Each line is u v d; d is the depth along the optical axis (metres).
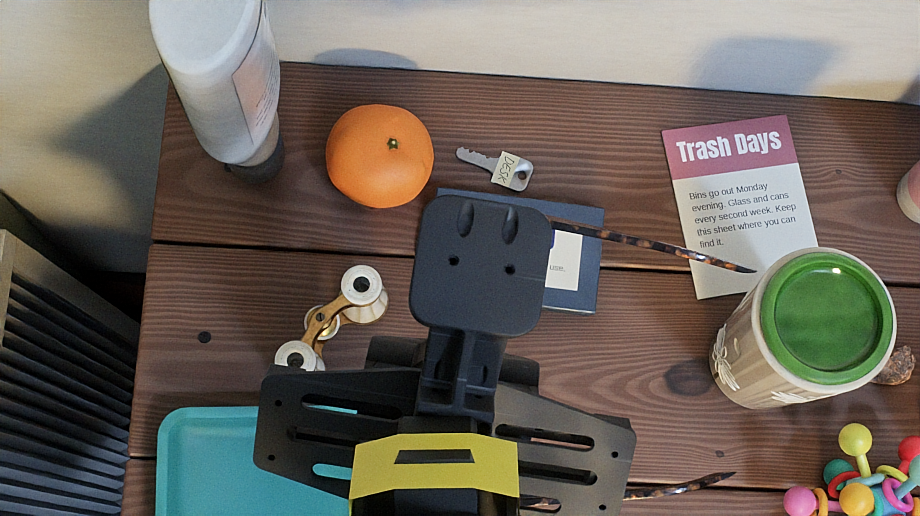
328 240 0.835
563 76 0.872
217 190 0.839
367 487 0.423
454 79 0.868
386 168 0.800
